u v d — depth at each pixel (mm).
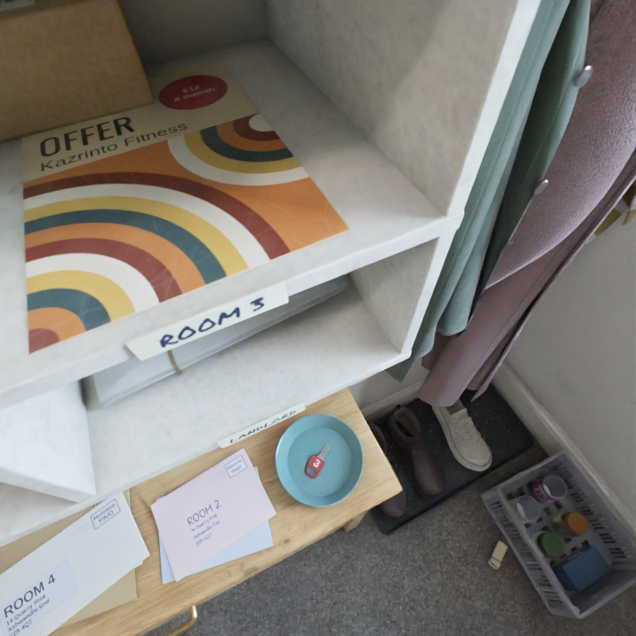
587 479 1203
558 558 1158
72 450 245
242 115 242
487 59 129
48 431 227
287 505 567
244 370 302
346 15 197
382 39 177
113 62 227
